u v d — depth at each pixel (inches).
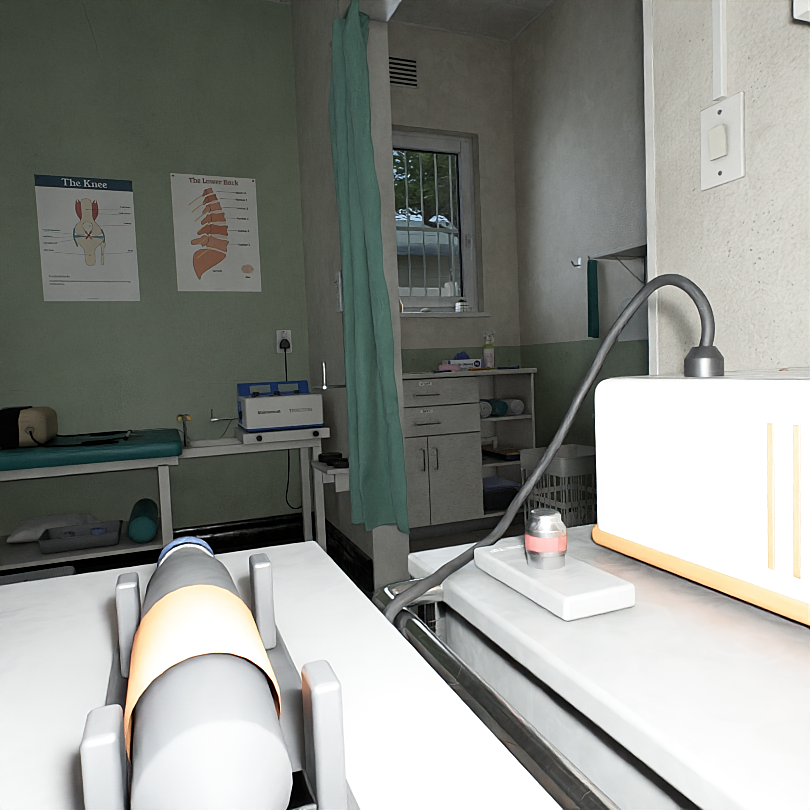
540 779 8.78
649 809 11.13
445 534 131.88
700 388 14.46
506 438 147.33
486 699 10.62
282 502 134.17
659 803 10.89
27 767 7.96
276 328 132.08
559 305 138.04
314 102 117.14
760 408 12.93
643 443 16.17
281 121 130.58
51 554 99.39
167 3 121.59
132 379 122.22
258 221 129.75
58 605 13.63
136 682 6.45
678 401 14.99
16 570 115.38
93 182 118.18
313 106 118.02
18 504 116.01
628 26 113.33
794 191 30.89
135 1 119.51
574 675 11.35
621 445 16.96
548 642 12.61
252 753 5.20
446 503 128.89
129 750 6.42
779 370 17.91
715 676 11.01
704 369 15.73
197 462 127.38
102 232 119.11
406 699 9.21
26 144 113.97
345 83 88.26
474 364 143.56
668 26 37.62
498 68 148.68
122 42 119.00
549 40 135.48
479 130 147.55
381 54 96.55
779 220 31.73
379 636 11.39
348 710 8.98
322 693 6.14
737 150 33.45
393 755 7.90
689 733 9.39
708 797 8.53
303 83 124.27
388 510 90.38
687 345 37.77
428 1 131.36
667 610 13.94
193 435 126.87
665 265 39.01
